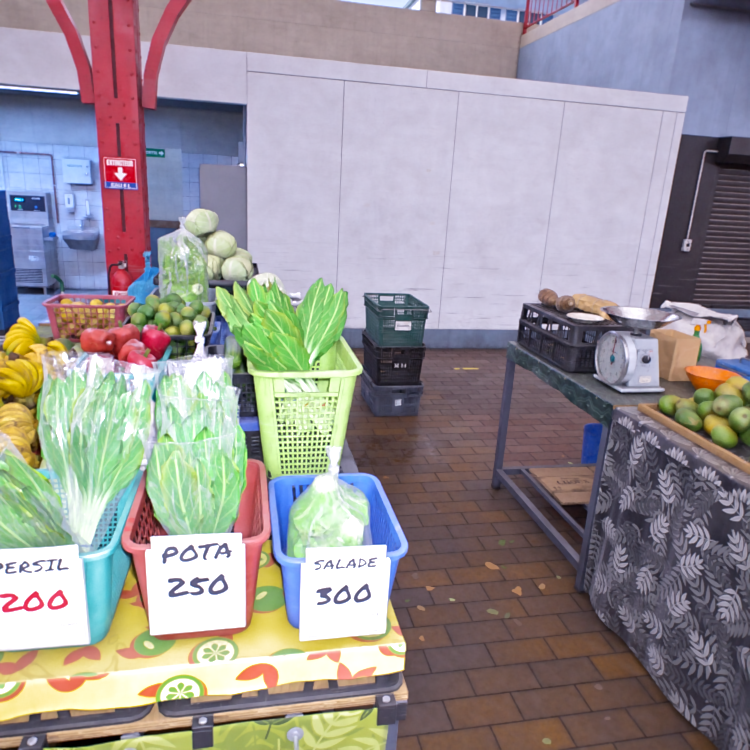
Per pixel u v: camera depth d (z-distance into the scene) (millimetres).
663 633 2153
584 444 3956
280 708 989
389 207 6309
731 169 7442
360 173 6152
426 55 10334
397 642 1005
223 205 6171
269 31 9763
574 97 6350
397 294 5024
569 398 2788
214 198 6135
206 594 924
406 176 6251
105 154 4621
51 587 878
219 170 6067
